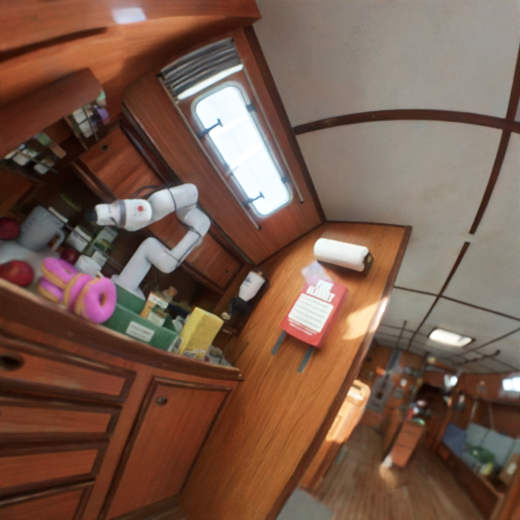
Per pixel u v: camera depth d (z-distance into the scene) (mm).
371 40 259
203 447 431
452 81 291
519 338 1188
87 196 294
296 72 386
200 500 301
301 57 335
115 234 420
